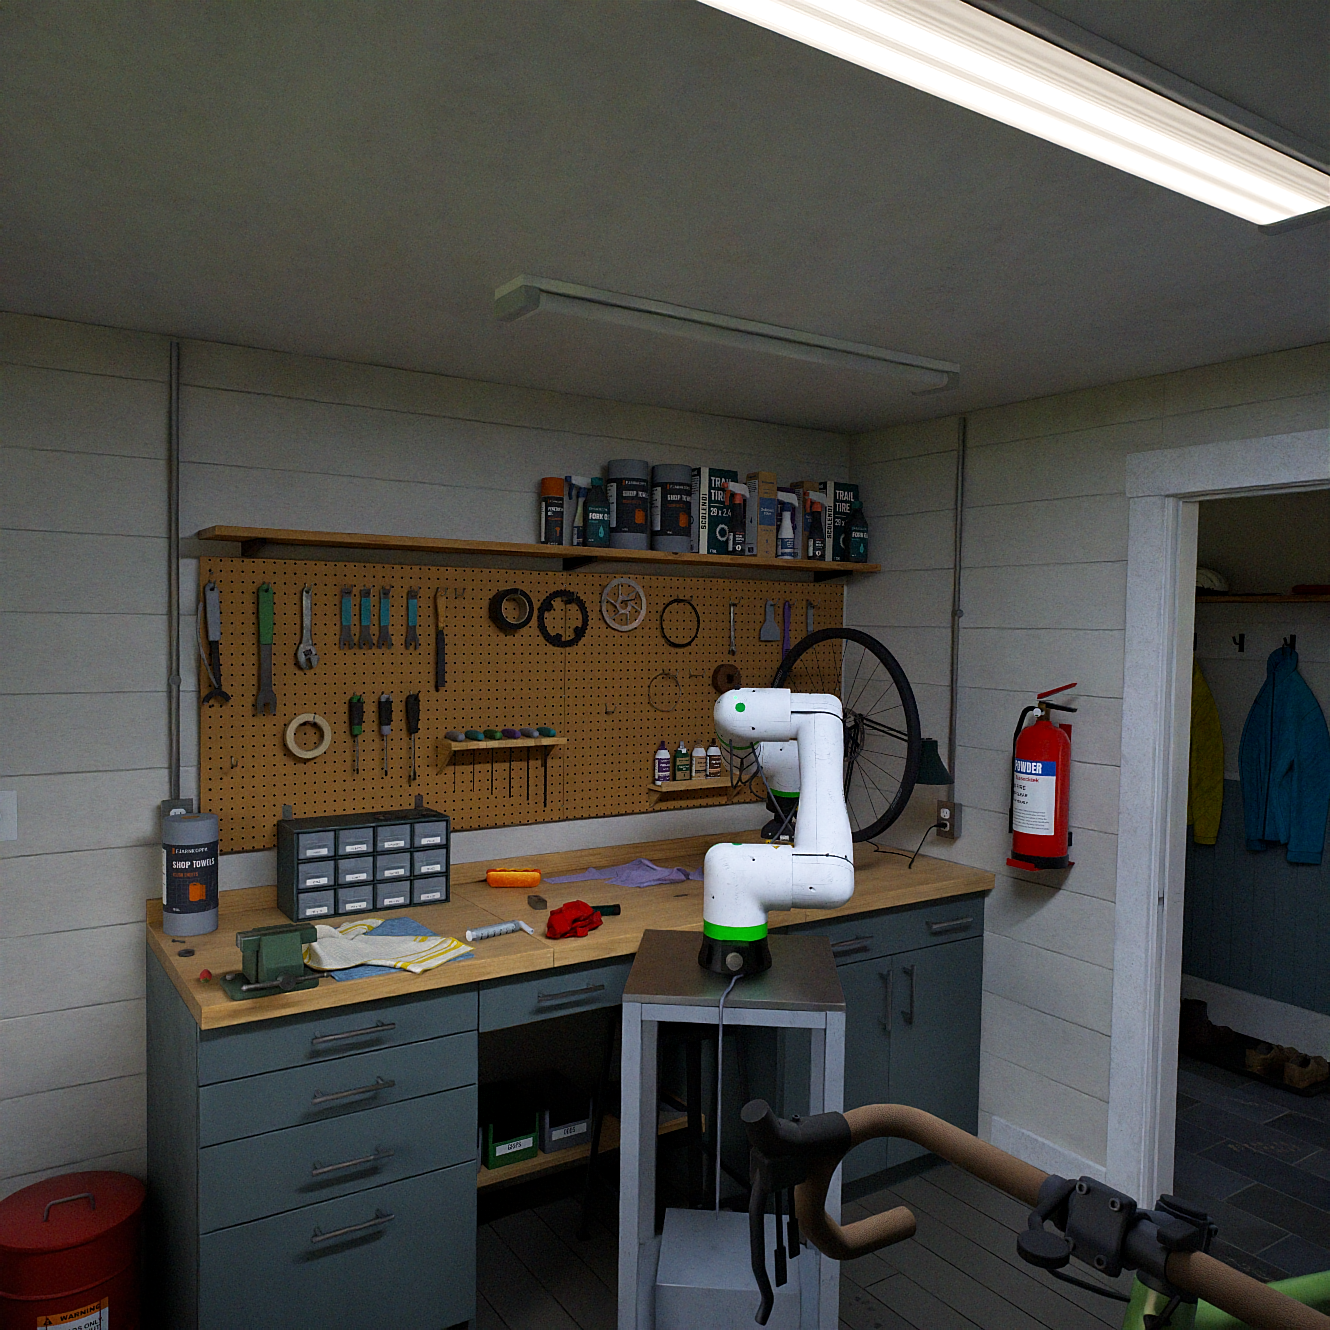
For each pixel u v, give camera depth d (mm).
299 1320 2208
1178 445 2773
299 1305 2207
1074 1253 765
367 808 2871
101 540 2522
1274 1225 3044
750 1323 2183
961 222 1783
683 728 3415
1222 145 1368
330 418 2796
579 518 3144
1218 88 1330
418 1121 2329
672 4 1168
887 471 3628
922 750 3222
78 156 1581
